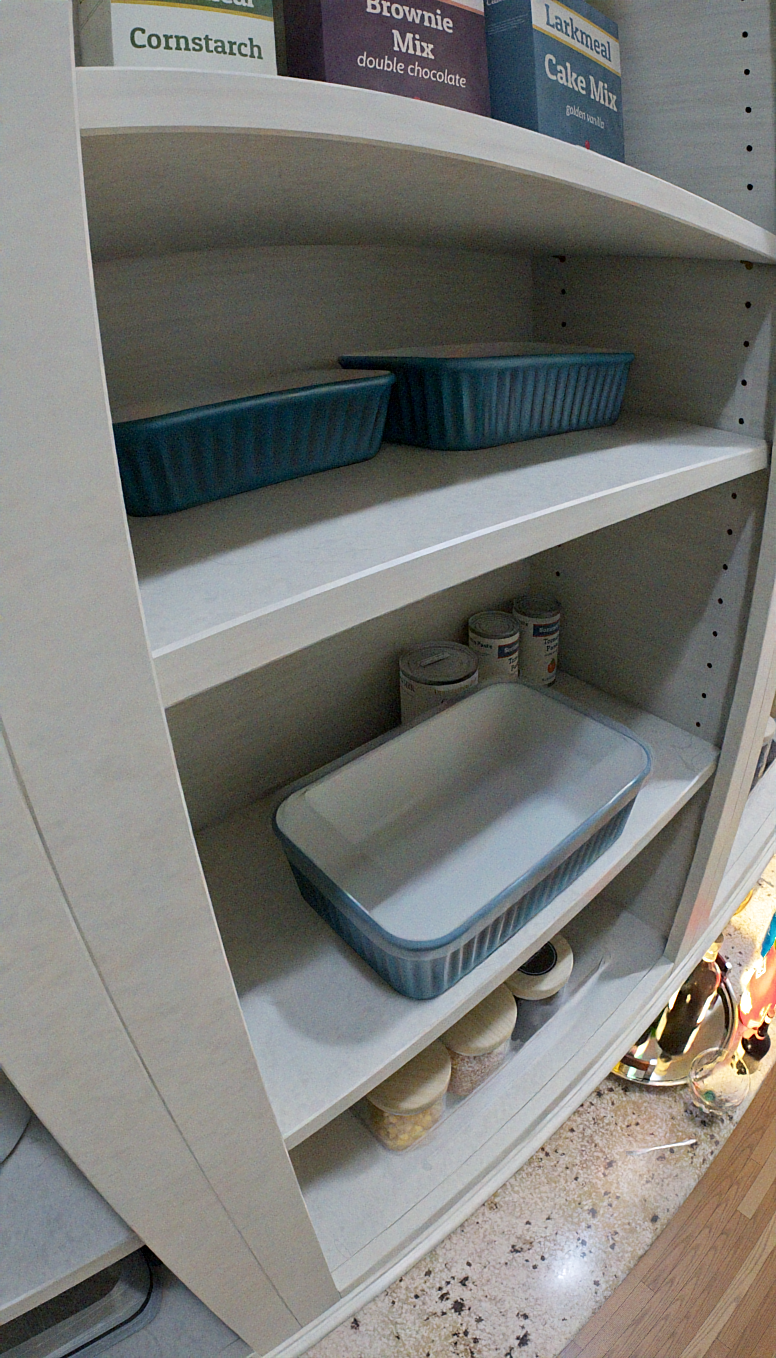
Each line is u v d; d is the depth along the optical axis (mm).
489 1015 592
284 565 253
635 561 640
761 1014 1104
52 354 129
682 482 377
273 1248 349
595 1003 700
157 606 229
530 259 592
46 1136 339
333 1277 476
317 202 275
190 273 404
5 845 162
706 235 329
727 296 455
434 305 543
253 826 581
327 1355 746
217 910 500
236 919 492
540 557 741
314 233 384
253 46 280
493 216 335
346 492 339
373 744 672
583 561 694
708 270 458
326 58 296
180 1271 294
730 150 392
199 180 202
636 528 625
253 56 283
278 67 370
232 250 415
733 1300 1300
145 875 196
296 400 343
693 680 629
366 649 638
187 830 201
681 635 624
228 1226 304
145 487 321
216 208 260
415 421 420
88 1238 288
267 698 583
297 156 186
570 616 735
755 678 544
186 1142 255
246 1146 284
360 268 484
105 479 148
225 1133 270
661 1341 1257
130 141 142
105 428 144
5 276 115
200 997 229
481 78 352
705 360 497
